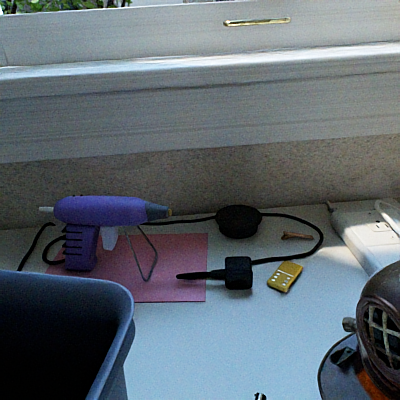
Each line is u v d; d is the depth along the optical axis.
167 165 0.550
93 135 0.499
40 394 0.284
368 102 0.502
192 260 0.457
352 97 0.497
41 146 0.502
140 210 0.385
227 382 0.306
